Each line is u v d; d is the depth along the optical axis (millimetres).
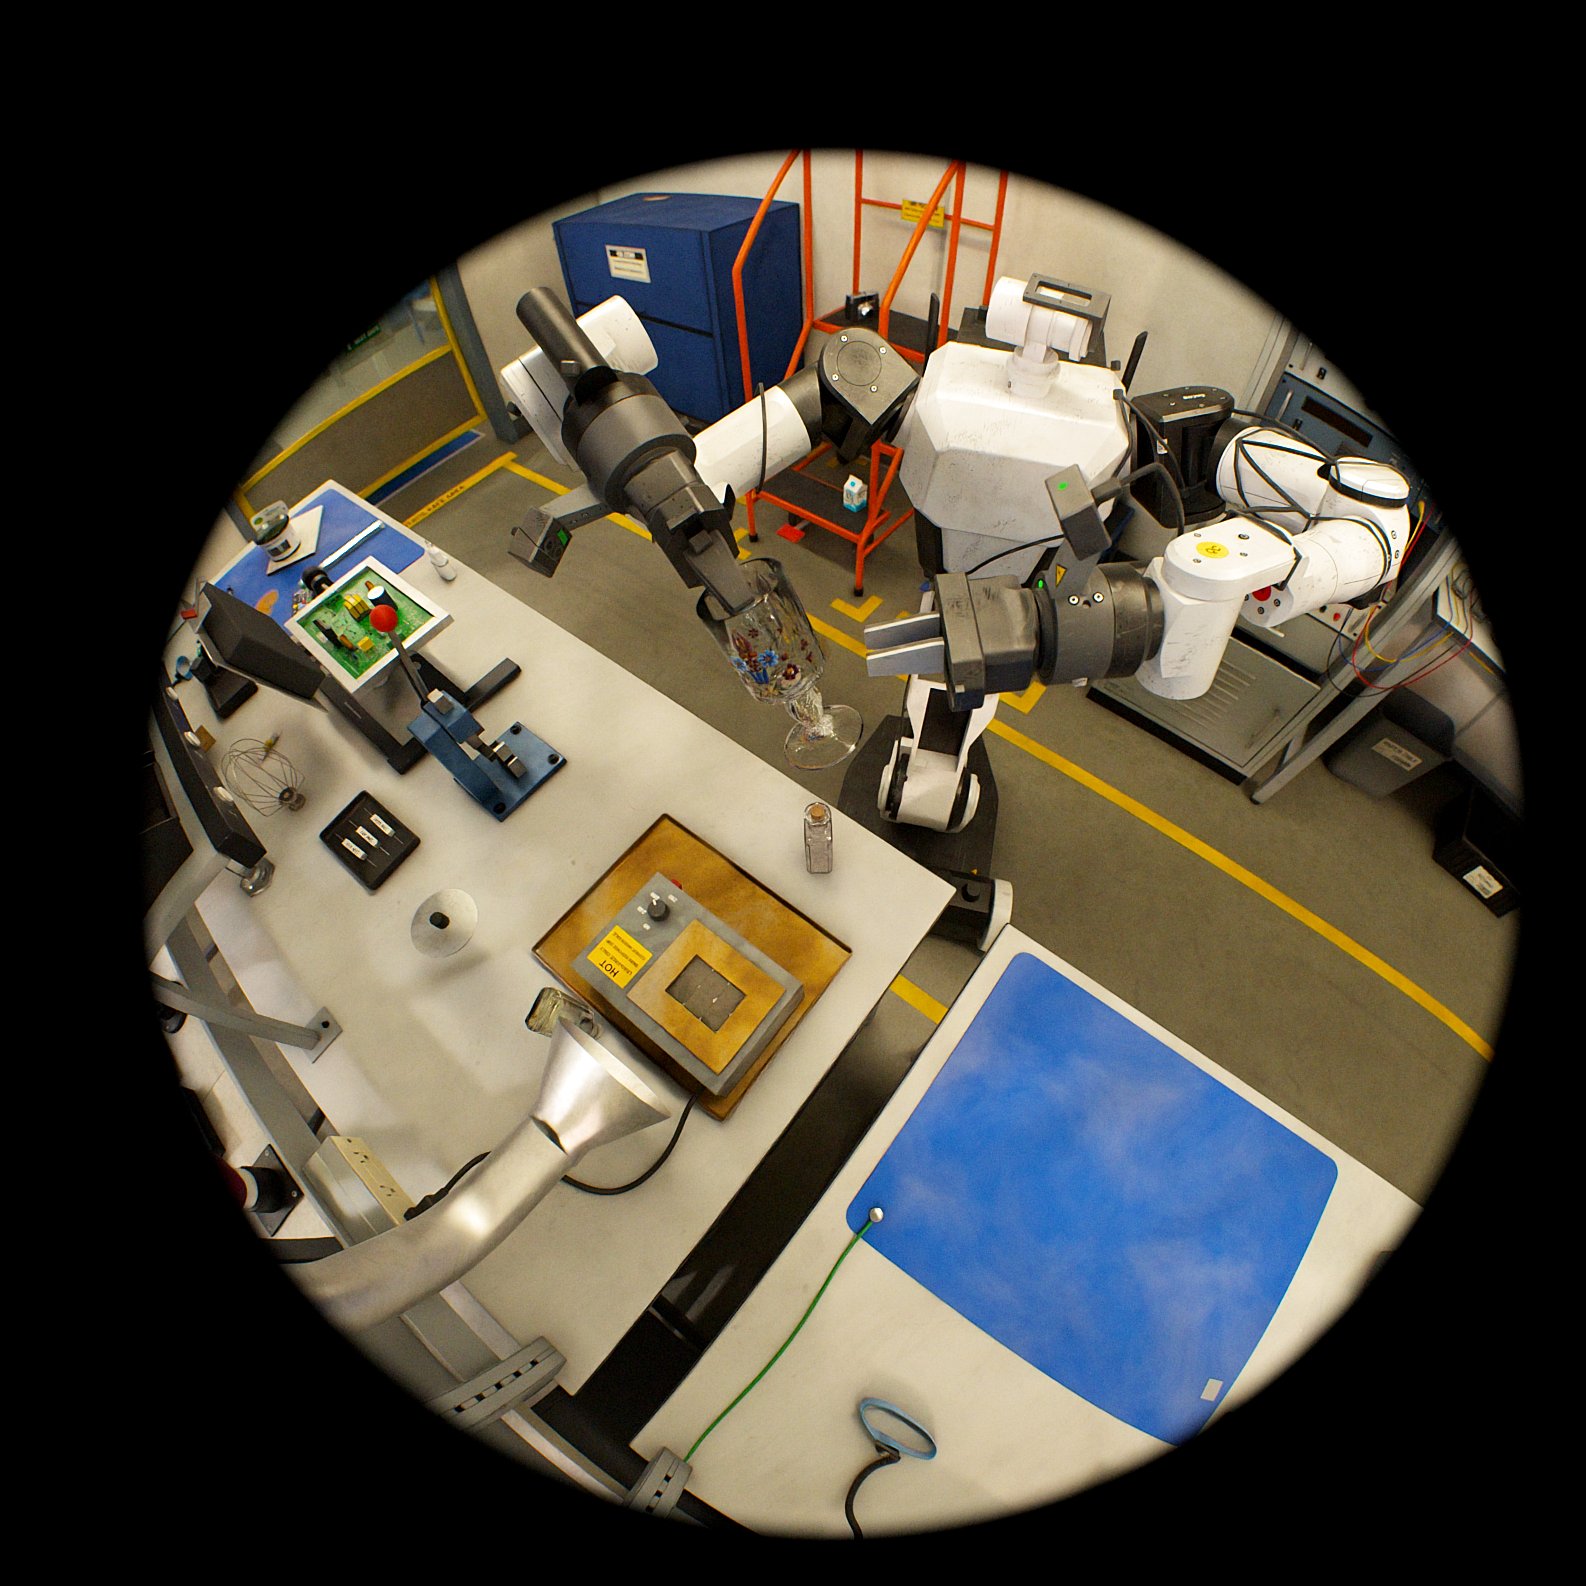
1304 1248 618
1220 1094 703
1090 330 556
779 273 2030
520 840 857
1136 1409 553
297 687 748
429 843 854
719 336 2029
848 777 1758
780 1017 690
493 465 2758
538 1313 602
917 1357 590
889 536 2470
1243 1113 692
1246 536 409
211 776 536
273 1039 653
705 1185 667
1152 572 439
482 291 2218
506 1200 479
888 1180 668
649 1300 613
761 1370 584
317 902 812
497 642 1026
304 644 851
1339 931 1721
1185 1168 667
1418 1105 1482
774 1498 521
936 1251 635
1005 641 434
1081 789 1938
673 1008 667
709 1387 575
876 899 818
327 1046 722
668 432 429
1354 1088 1517
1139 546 2239
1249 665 1592
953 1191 663
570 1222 646
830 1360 589
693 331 2073
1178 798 1925
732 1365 586
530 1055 727
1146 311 1600
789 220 1887
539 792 891
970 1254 633
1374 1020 1599
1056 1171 670
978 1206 655
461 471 2750
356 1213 531
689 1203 658
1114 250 1497
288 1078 1524
